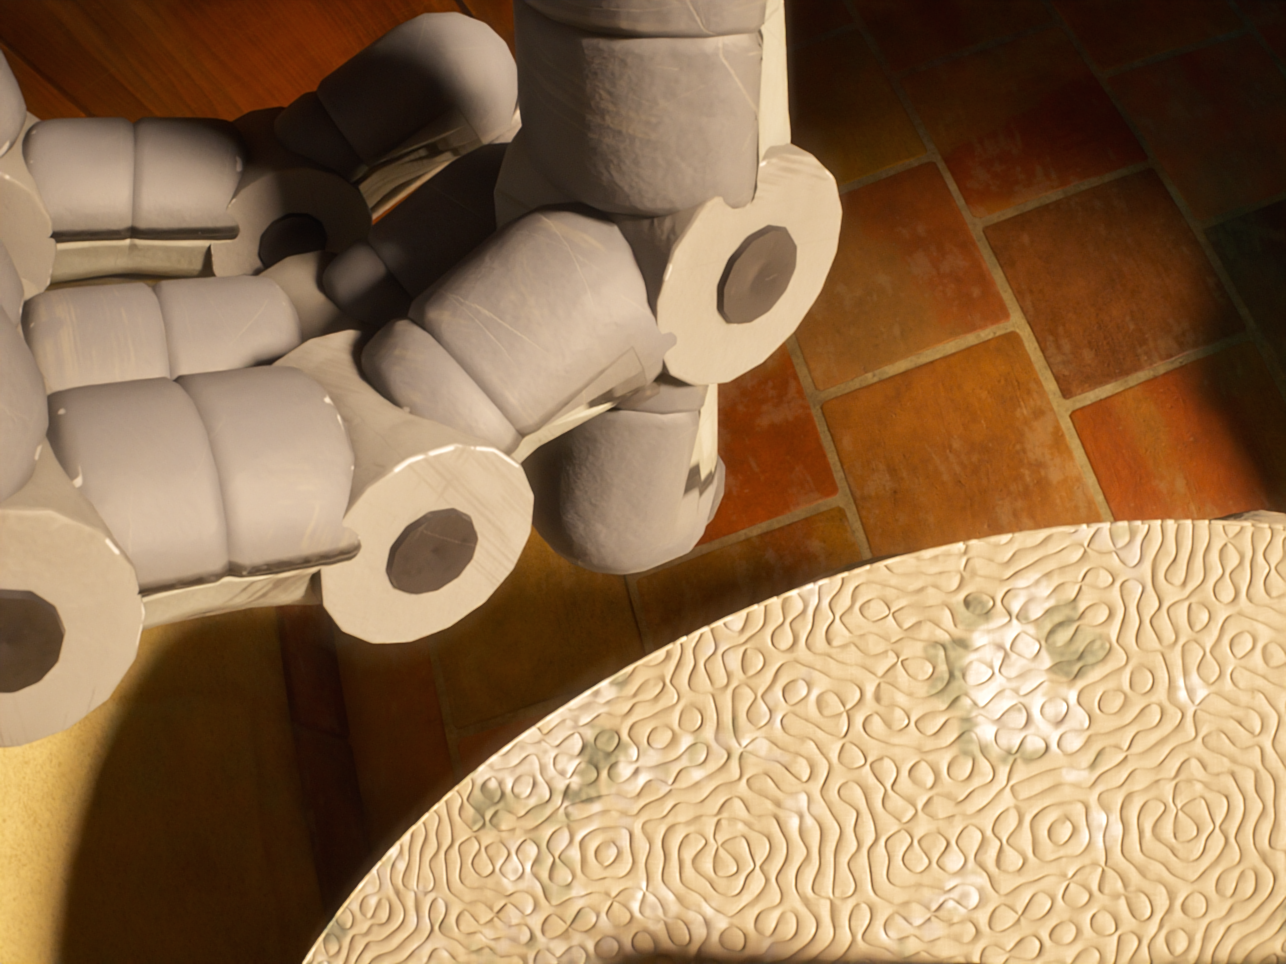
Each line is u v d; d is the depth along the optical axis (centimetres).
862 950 35.8
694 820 39.5
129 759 89.8
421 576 6.7
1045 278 118.4
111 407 5.5
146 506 5.4
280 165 8.6
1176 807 33.8
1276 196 111.6
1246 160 114.2
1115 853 34.0
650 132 6.2
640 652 119.3
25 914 69.5
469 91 8.9
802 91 138.3
